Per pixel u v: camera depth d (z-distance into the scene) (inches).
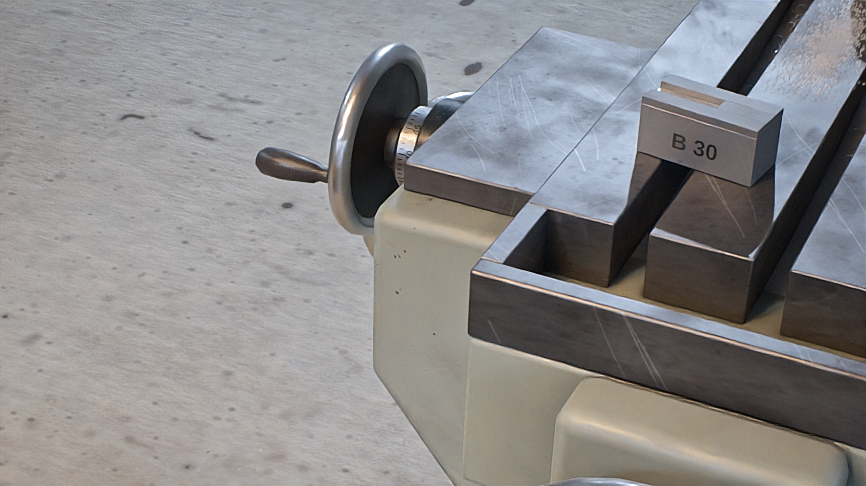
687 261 30.03
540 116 50.04
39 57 115.30
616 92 51.28
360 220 53.83
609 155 32.39
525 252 30.31
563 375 29.40
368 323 88.99
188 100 109.69
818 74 35.22
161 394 84.23
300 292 91.42
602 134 33.07
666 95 31.83
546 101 50.81
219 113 108.16
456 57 114.37
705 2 38.18
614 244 30.71
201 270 93.29
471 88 110.62
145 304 90.67
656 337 28.06
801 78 35.06
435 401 50.18
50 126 107.12
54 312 90.17
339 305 90.37
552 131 49.28
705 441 27.21
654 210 32.70
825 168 33.90
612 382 28.56
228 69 113.26
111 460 80.10
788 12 39.14
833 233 30.06
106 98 110.12
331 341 87.72
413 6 121.20
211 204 98.99
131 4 122.15
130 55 115.26
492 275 29.06
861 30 36.98
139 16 120.42
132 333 88.51
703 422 27.61
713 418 27.69
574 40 54.26
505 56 114.46
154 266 93.68
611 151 32.52
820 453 26.91
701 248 29.76
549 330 29.04
